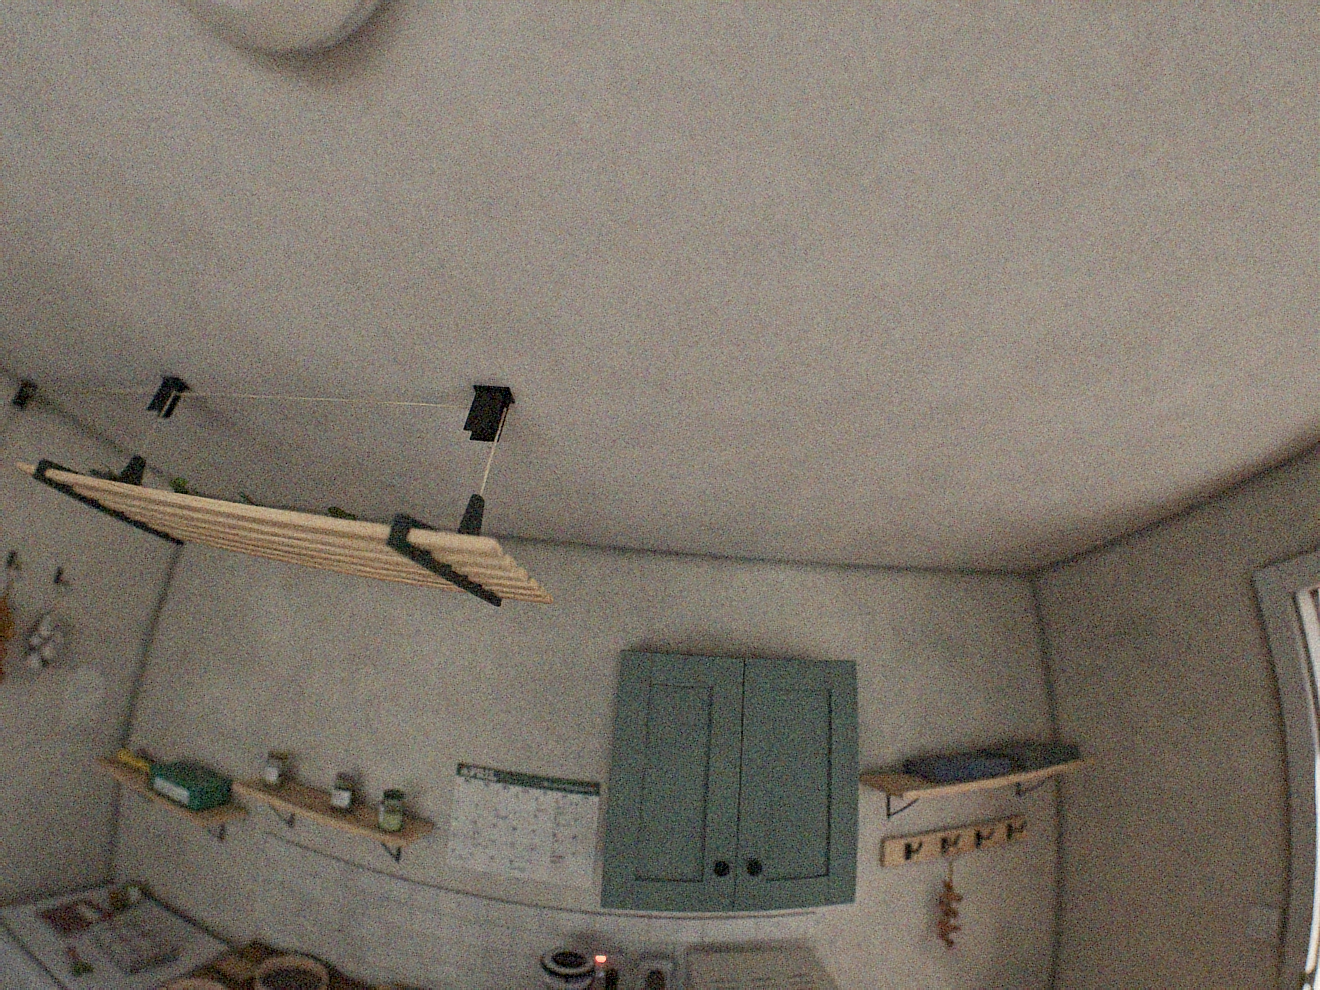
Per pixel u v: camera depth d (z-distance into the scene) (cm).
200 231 34.2
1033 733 117.7
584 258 42.0
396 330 51.9
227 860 79.9
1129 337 41.1
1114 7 14.7
